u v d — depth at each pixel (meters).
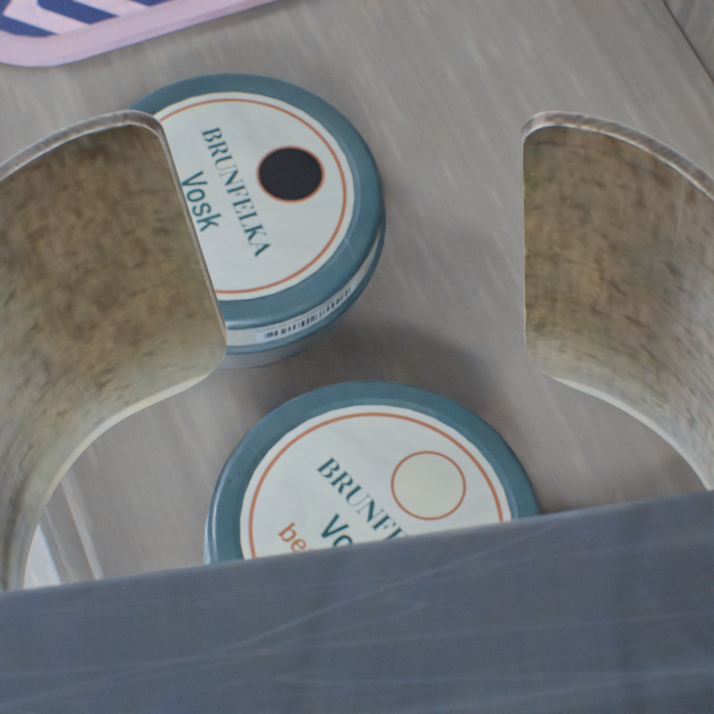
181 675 0.056
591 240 0.131
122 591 0.063
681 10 0.474
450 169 0.449
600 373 0.148
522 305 0.432
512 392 0.420
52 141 0.123
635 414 0.150
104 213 0.131
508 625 0.056
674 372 0.138
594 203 0.126
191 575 0.064
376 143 0.452
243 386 0.417
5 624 0.062
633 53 0.471
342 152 0.419
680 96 0.465
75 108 0.452
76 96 0.454
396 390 0.389
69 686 0.056
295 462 0.380
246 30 0.467
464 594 0.059
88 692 0.055
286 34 0.467
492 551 0.062
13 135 0.447
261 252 0.405
